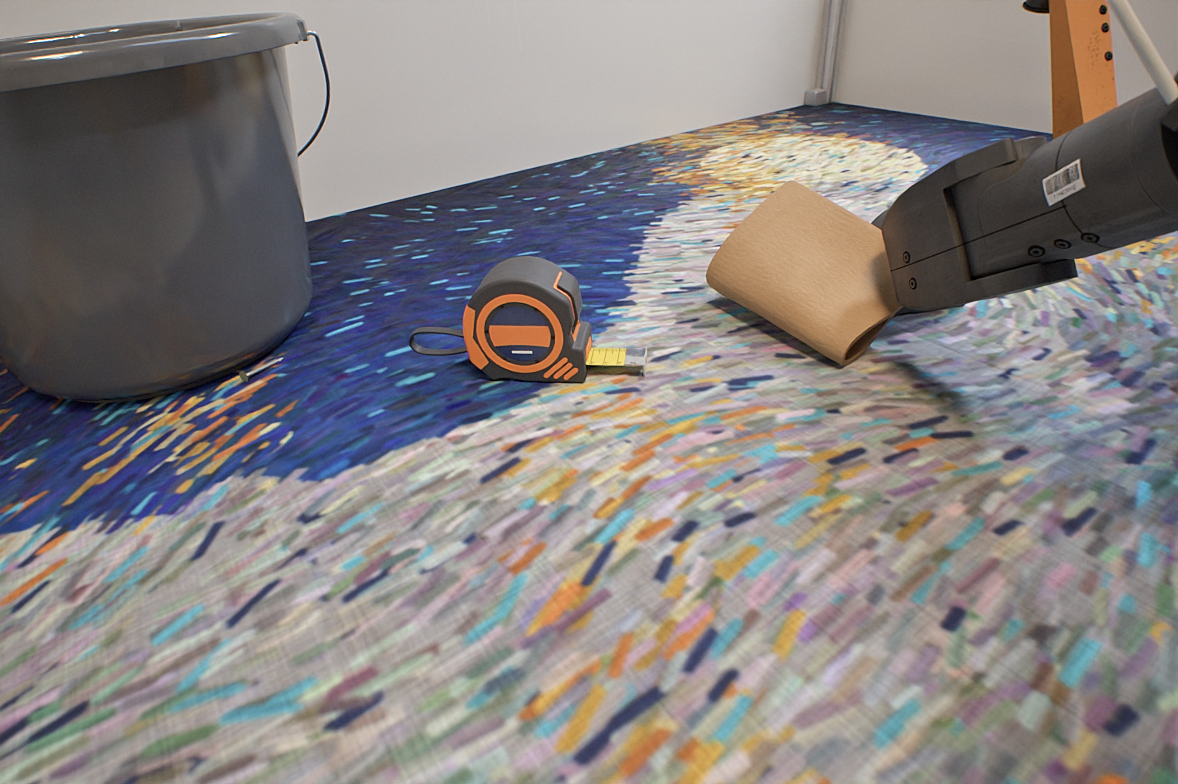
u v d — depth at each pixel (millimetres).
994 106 1062
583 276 652
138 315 452
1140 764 242
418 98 872
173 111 404
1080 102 343
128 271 432
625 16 992
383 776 257
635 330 552
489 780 254
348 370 526
